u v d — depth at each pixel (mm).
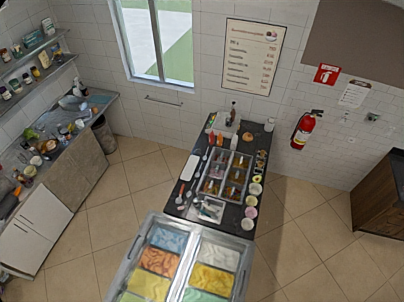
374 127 2118
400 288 2115
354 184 2831
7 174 1983
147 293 1489
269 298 2143
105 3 1998
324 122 2283
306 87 2059
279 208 2811
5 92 1817
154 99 2807
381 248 2450
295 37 1755
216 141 2328
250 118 2559
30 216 1935
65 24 2306
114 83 2805
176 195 1903
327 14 1543
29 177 1973
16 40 1891
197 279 1554
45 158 2074
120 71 2620
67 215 2457
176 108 2807
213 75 2281
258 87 2209
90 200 2817
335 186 2982
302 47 1797
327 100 2085
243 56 2013
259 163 2027
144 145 3459
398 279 2188
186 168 2088
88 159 2614
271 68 2016
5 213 1659
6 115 2029
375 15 1417
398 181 2008
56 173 2166
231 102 2458
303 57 1858
